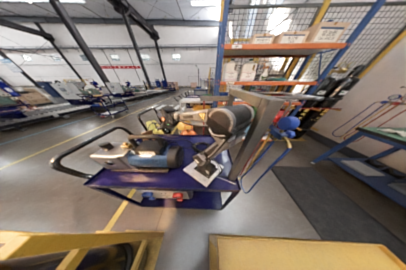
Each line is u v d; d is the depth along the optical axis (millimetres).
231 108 179
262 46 905
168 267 620
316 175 1225
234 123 168
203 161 350
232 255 279
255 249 289
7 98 2371
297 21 2491
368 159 1224
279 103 177
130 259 479
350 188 1080
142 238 484
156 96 7848
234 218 842
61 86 3347
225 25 819
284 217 849
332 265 264
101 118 3136
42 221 824
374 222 816
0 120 2355
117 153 409
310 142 1900
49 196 1003
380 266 262
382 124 1137
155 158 405
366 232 761
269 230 774
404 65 1121
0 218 842
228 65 1127
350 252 284
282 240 294
